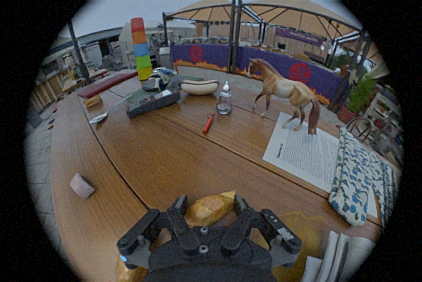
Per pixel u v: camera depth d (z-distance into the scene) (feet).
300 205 0.527
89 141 0.787
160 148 0.775
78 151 0.700
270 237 0.282
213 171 0.673
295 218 0.482
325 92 7.668
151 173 0.640
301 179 0.639
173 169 0.669
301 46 11.672
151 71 1.923
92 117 1.057
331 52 5.920
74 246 0.277
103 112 1.123
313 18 7.188
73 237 0.305
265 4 5.529
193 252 0.191
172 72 1.426
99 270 0.251
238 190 0.598
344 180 0.520
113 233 0.388
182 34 29.925
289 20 9.423
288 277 0.294
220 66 11.656
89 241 0.326
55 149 0.682
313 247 0.366
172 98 1.145
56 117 1.131
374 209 0.407
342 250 0.220
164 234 0.430
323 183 0.609
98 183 0.550
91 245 0.316
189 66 13.797
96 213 0.431
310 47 11.023
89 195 0.488
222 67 11.617
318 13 4.001
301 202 0.538
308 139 0.905
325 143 0.882
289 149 0.812
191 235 0.230
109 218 0.432
